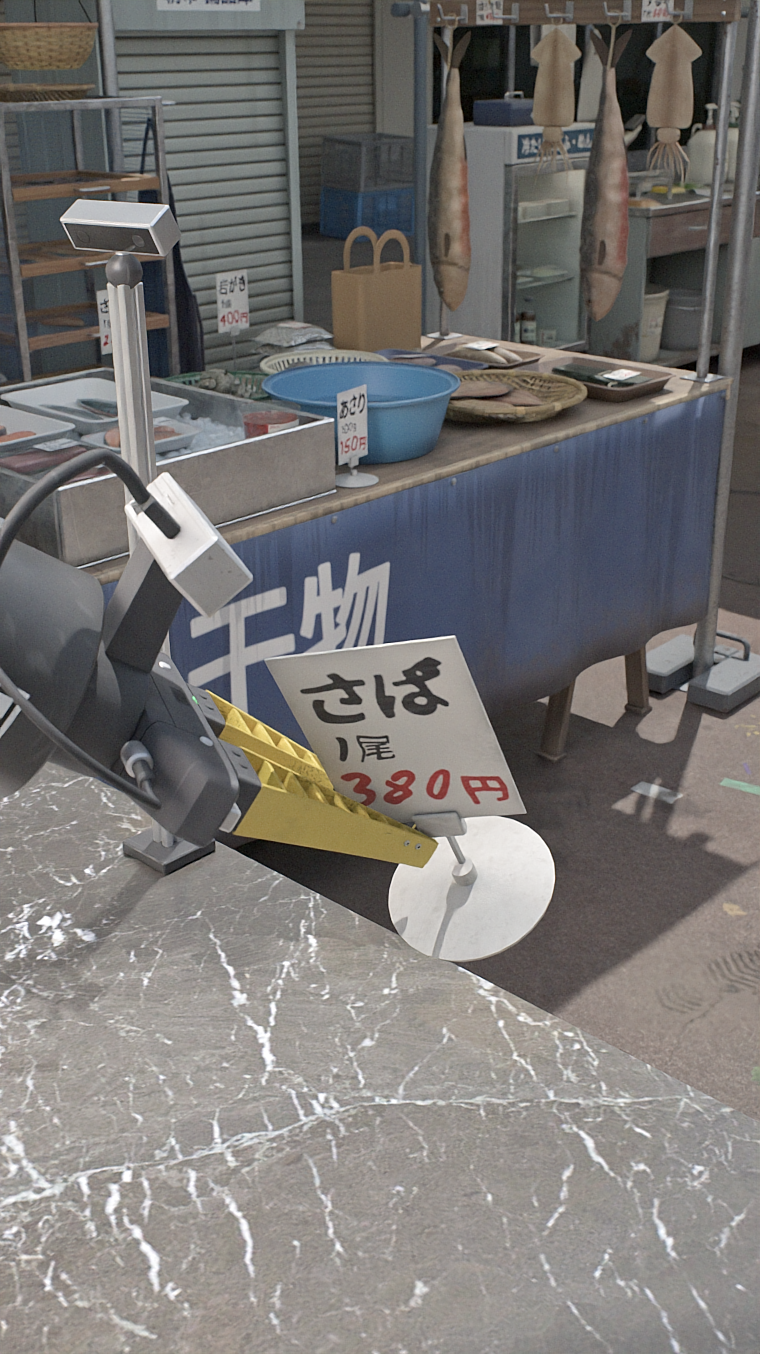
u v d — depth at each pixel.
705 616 3.345
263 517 2.290
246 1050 1.046
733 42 2.906
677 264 6.822
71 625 0.563
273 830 0.622
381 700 0.626
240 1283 0.851
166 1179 0.929
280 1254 0.870
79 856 1.297
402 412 2.516
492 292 5.544
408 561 2.536
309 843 0.640
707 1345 0.808
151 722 0.590
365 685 0.620
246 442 2.236
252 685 2.339
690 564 3.227
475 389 2.950
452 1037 1.057
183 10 4.925
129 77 4.986
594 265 3.163
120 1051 1.046
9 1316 0.830
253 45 5.328
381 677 0.614
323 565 2.364
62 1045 1.053
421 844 0.685
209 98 5.238
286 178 5.587
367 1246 0.876
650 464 3.007
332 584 2.389
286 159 5.569
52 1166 0.940
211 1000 1.101
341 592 2.409
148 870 1.274
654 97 2.977
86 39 2.707
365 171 9.129
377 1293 0.843
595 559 2.974
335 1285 0.848
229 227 5.443
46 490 0.532
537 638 2.877
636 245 6.071
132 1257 0.869
